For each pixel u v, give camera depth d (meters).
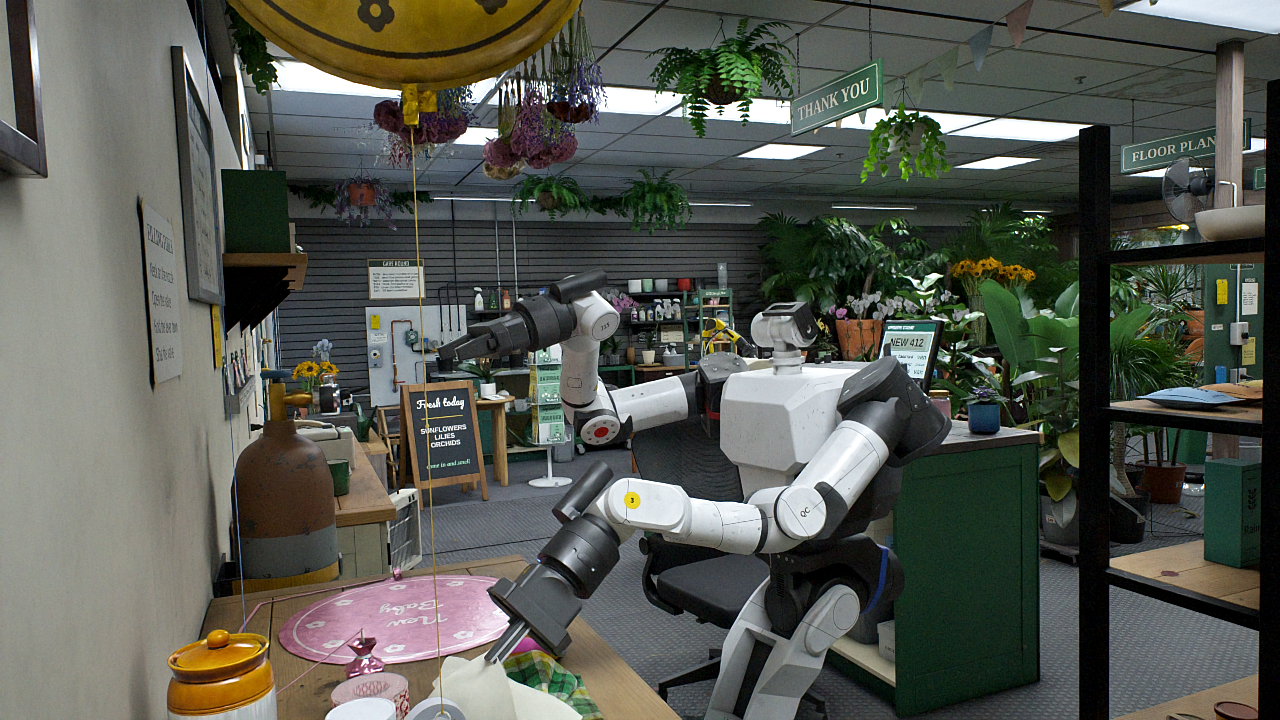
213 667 0.883
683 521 1.127
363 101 5.083
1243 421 1.377
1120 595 3.915
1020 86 5.268
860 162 7.798
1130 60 4.778
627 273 9.016
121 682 0.824
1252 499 1.620
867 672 3.049
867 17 3.920
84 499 0.728
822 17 3.899
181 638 1.217
